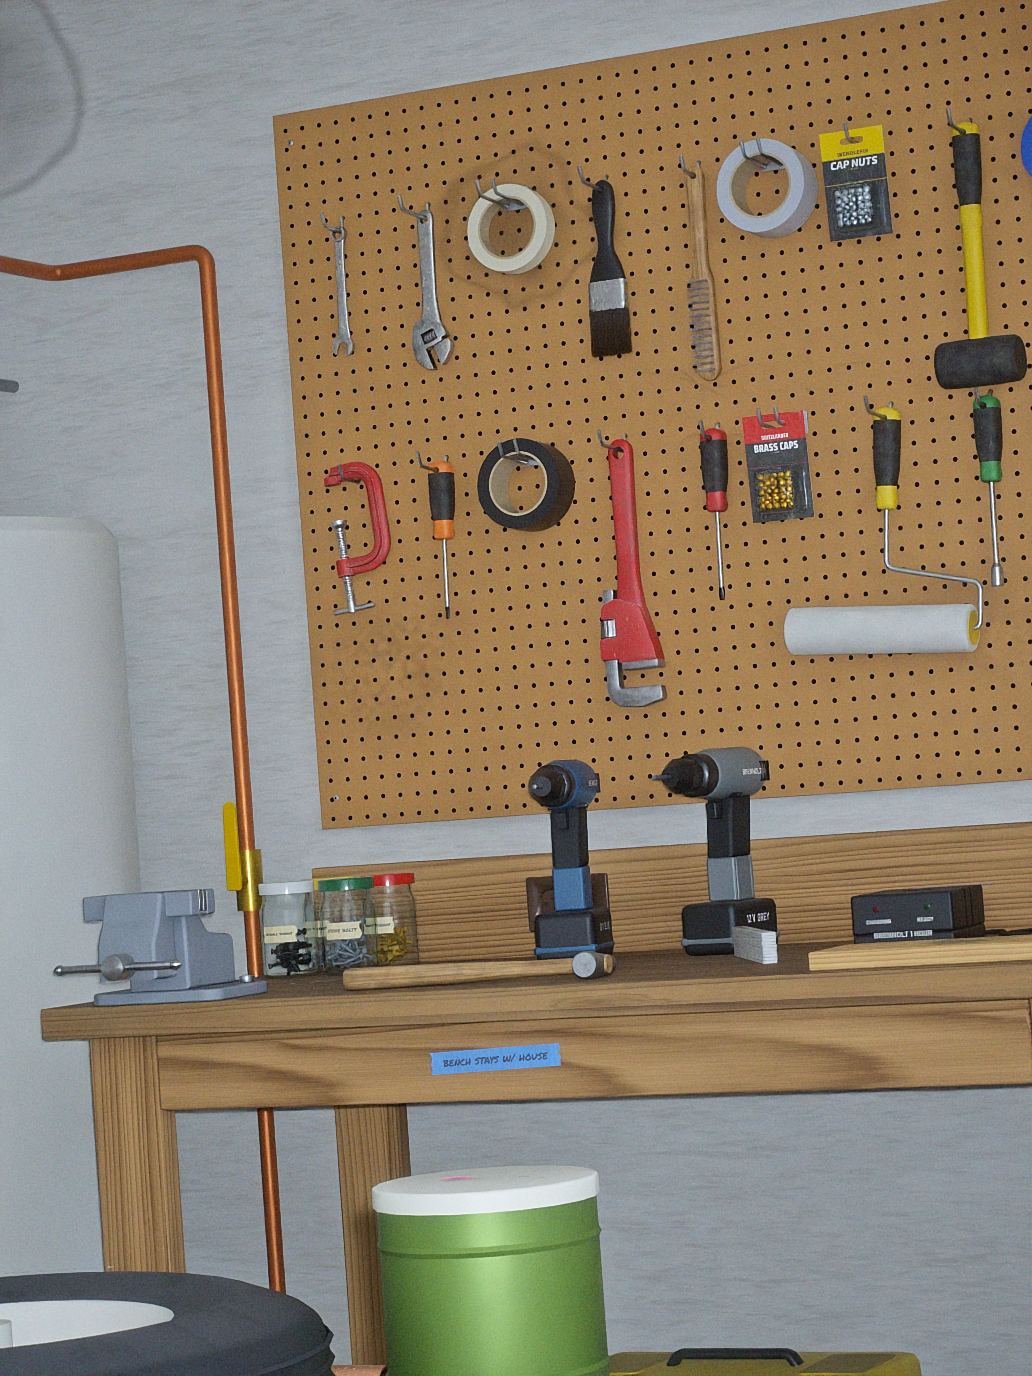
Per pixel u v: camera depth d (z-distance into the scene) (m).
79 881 4.388
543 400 4.463
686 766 4.081
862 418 4.277
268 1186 4.595
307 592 4.611
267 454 4.664
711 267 4.363
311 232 4.608
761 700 4.335
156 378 4.738
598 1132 4.456
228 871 4.583
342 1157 4.523
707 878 4.344
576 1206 1.985
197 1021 3.896
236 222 4.685
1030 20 4.186
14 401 4.837
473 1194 1.958
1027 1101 4.213
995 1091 4.230
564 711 4.450
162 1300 1.997
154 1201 3.978
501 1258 1.959
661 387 4.392
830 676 4.295
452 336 4.519
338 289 4.569
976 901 4.071
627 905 4.391
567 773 4.171
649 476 4.399
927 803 4.267
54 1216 4.323
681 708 4.381
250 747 4.676
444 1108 4.551
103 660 4.471
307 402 4.611
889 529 4.262
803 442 4.235
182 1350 1.810
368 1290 4.507
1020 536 4.191
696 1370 4.091
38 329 4.820
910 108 4.251
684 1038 3.697
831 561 4.295
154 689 4.740
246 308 4.678
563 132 4.451
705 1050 3.687
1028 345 4.187
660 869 4.372
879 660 4.268
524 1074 3.778
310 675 4.636
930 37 4.240
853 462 4.282
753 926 4.140
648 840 4.426
